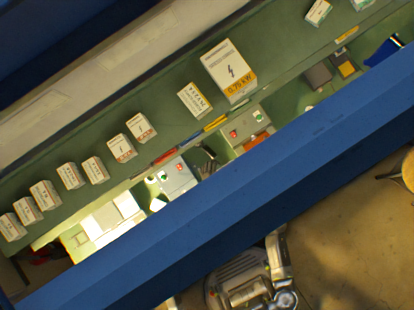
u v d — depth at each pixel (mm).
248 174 1639
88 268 1681
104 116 2440
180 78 2421
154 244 1598
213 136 3152
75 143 2445
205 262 1654
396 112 1561
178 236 1593
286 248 2694
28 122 2144
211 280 3708
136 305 1661
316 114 1653
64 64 1679
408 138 1638
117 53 2055
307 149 1576
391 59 1651
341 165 1624
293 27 2392
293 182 1574
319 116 1646
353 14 2374
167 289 1662
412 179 3343
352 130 1568
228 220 1584
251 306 2597
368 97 1617
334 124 1575
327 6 2344
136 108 2430
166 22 2066
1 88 1692
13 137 2192
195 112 2297
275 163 1584
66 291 1670
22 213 2361
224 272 3702
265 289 3561
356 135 1567
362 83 1648
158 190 3162
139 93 2432
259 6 2368
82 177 2419
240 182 1635
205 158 3149
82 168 2436
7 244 2447
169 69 2390
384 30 3103
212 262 1659
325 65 3032
